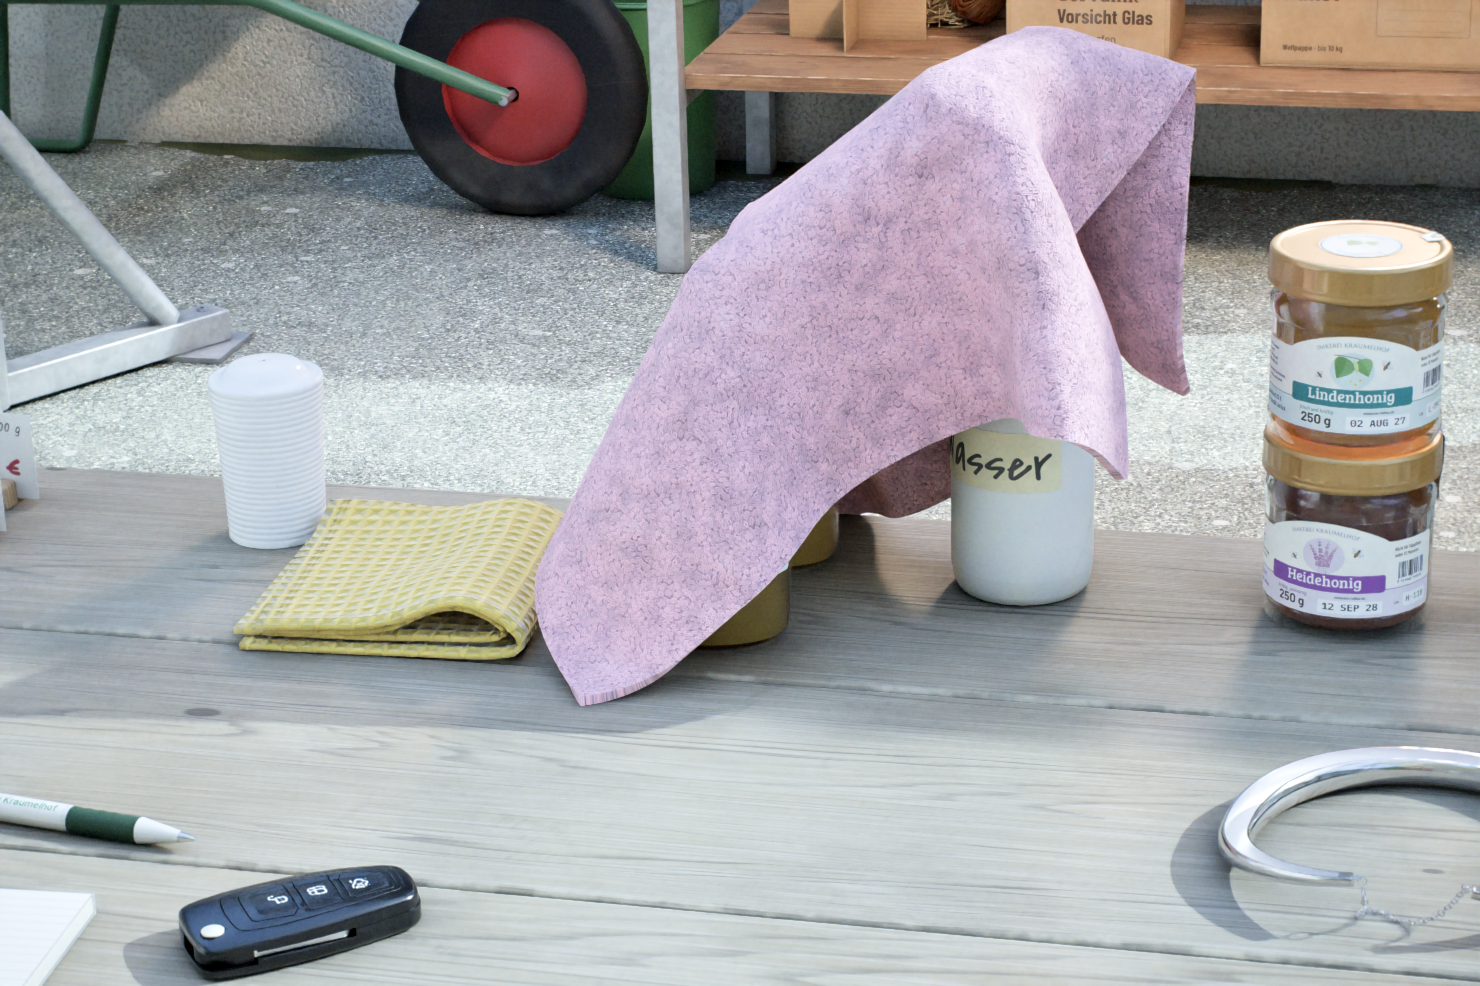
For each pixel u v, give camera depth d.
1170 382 1.289
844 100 4.788
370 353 4.014
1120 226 1.265
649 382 1.200
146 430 3.758
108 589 1.319
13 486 1.412
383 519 1.343
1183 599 1.277
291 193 4.763
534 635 1.260
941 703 1.188
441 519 1.338
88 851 1.094
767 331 1.195
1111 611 1.267
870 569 1.316
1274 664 1.214
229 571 1.334
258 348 4.046
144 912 1.049
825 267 1.189
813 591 1.295
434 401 3.829
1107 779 1.123
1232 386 3.799
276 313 4.187
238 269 4.387
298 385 1.337
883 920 1.031
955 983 0.990
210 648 1.257
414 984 0.999
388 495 1.415
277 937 1.005
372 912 1.019
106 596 1.312
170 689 1.220
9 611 1.299
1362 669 1.207
